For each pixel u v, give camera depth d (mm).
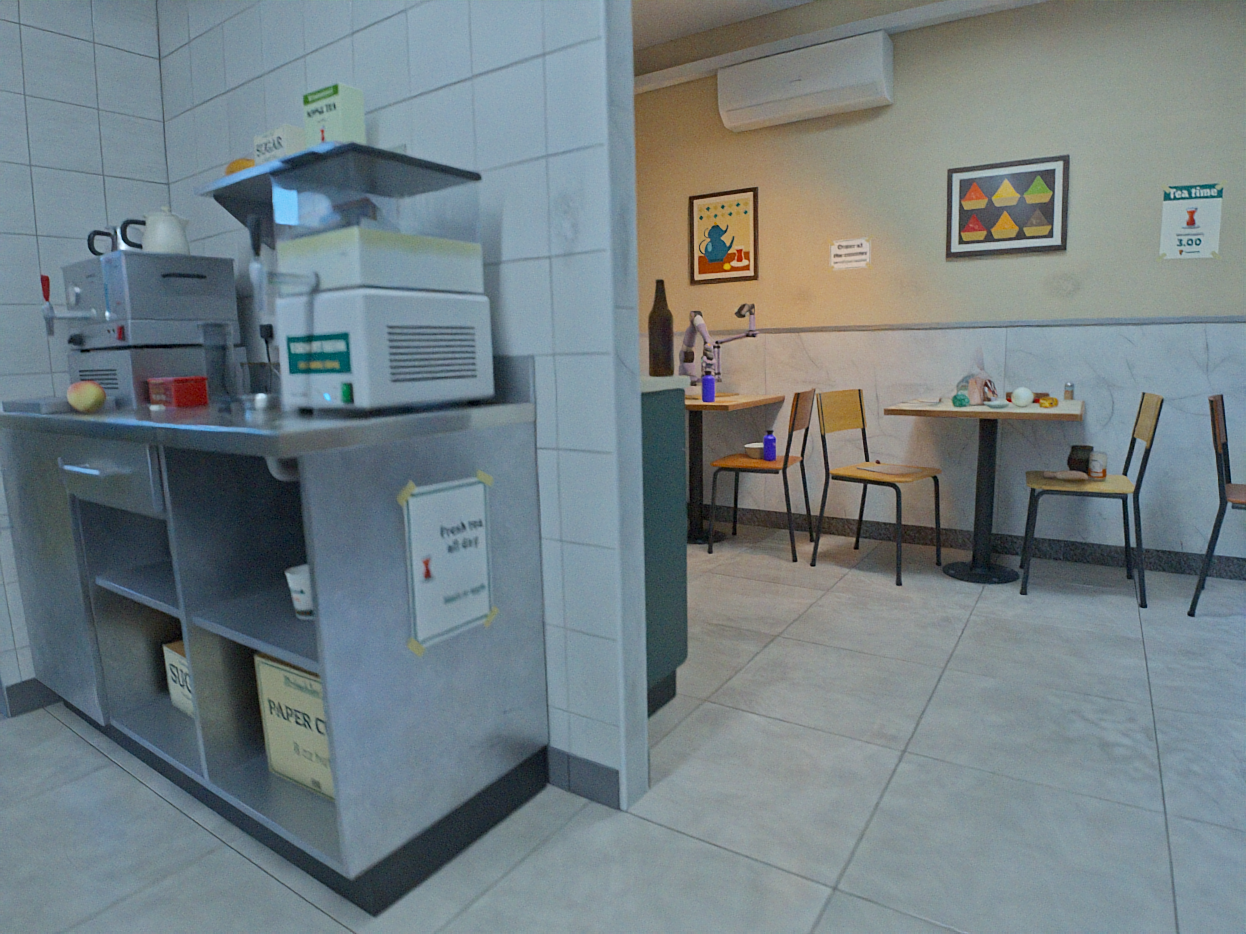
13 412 1811
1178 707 1928
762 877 1372
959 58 3249
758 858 1426
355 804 1233
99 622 1740
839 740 1858
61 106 2035
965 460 3497
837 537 3866
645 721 1642
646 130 4193
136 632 1815
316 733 1419
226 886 1362
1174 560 3057
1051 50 3043
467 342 1465
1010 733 1850
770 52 3646
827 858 1417
